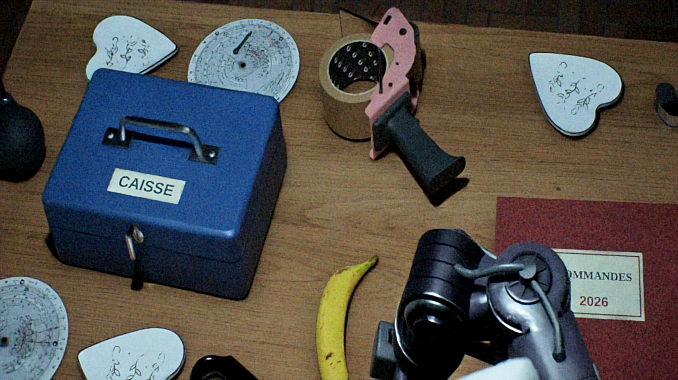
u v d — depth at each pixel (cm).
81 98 170.6
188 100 155.4
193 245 145.8
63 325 150.1
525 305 104.2
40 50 176.4
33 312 151.4
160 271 150.6
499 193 155.0
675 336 138.4
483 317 107.4
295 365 144.4
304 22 174.4
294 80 167.9
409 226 153.6
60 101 170.7
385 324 119.4
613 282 143.0
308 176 159.4
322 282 150.3
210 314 149.3
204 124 153.0
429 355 112.5
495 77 165.4
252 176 148.0
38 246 157.4
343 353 142.2
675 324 139.2
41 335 149.6
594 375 101.4
